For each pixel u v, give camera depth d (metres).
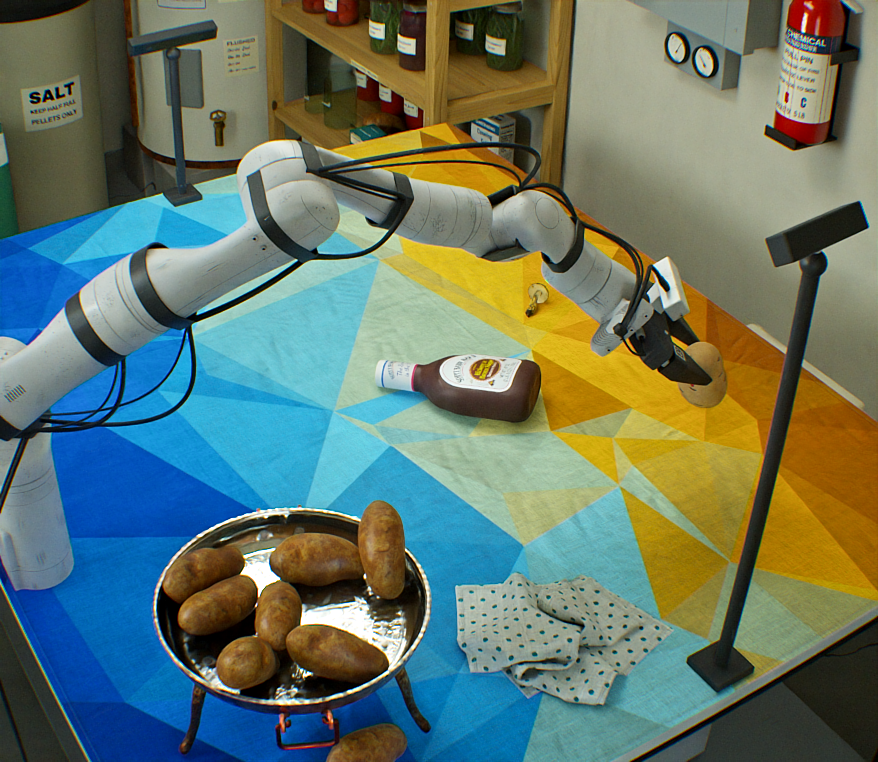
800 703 2.173
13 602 1.547
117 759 1.356
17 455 1.432
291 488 1.746
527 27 3.102
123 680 1.453
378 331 2.063
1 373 1.365
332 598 1.421
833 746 2.088
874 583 1.605
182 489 1.737
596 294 1.528
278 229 1.264
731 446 1.839
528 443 1.837
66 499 1.712
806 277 1.164
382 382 1.917
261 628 1.311
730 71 2.502
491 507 1.723
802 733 2.116
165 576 1.363
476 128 3.219
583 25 2.910
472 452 1.818
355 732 1.333
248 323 2.075
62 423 1.476
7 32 3.423
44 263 2.227
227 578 1.401
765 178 2.557
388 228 1.394
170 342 2.027
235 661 1.226
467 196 1.417
